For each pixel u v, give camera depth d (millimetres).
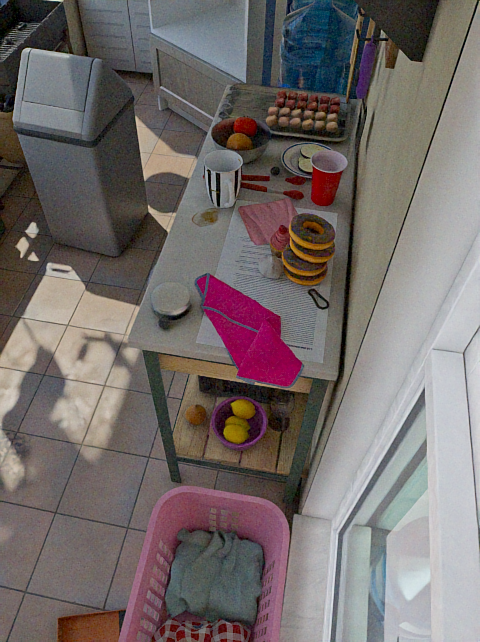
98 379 2038
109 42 3262
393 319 833
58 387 2012
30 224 2573
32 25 2405
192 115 2970
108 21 3158
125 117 2133
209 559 1563
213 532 1653
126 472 1811
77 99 1902
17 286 2323
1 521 1697
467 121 559
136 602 1327
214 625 1469
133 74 3504
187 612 1543
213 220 1346
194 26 2869
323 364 1083
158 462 1836
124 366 2077
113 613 1536
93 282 2347
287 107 1654
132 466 1825
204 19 2928
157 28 2846
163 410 1383
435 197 642
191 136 3060
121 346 2136
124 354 2112
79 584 1587
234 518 1723
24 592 1569
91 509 1730
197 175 1460
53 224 2374
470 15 484
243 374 1077
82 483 1783
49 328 2184
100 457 1843
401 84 876
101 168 2052
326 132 1600
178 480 1775
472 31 488
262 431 1582
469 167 601
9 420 1921
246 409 1597
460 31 515
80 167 2053
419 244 704
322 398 1192
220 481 1799
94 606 1551
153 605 1456
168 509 1513
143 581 1371
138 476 1803
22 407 1955
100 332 2177
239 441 1556
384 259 785
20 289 2313
